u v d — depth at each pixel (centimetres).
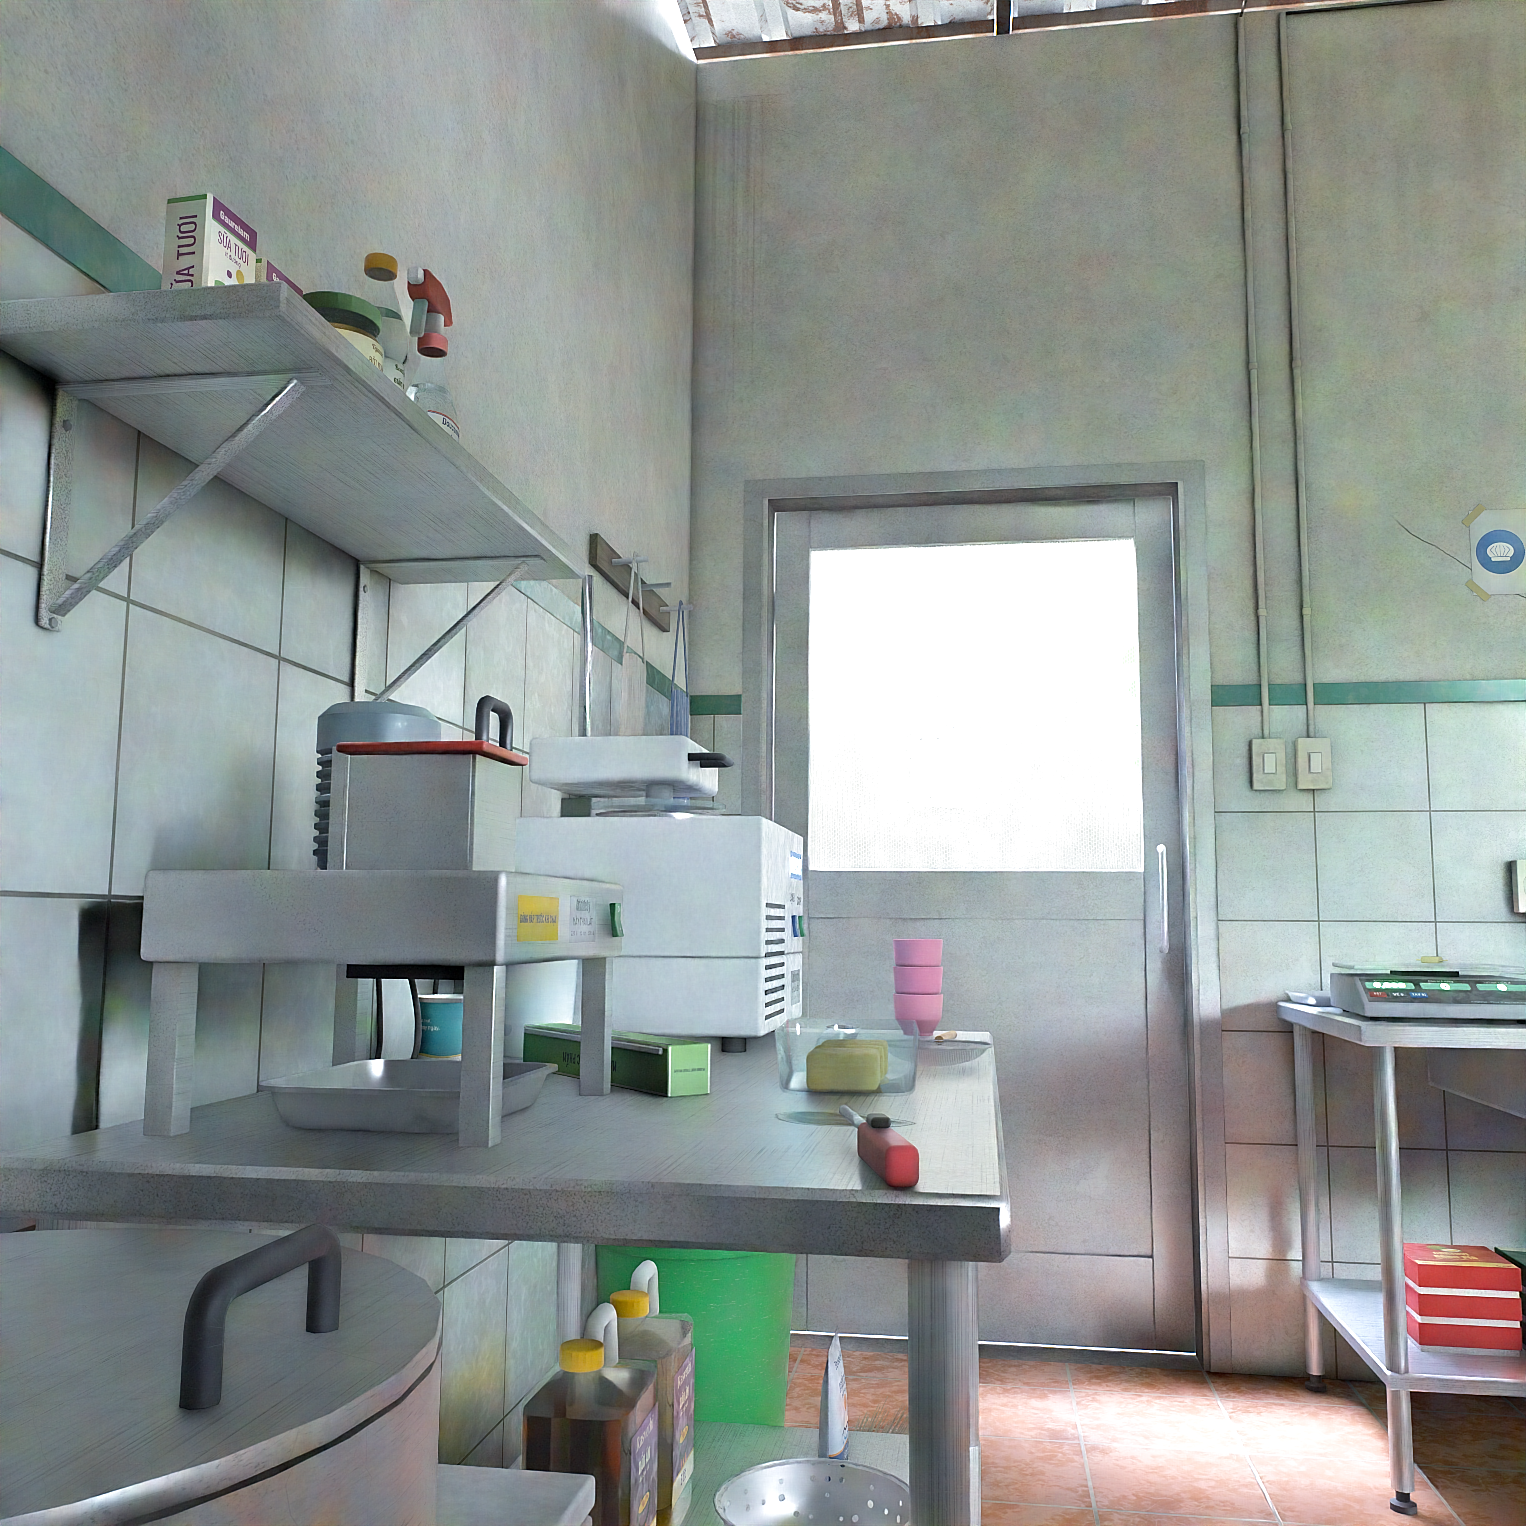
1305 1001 285.8
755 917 170.9
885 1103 123.2
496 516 138.0
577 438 246.3
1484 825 303.7
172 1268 66.0
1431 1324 242.0
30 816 101.9
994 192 340.1
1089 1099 320.2
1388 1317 232.2
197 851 123.5
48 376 103.3
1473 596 310.8
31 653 102.2
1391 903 304.9
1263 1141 303.2
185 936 102.0
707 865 172.7
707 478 343.1
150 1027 102.4
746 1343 220.9
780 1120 112.0
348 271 156.8
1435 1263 242.9
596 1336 153.2
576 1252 208.8
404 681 154.7
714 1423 204.8
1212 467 323.6
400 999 166.4
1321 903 307.2
